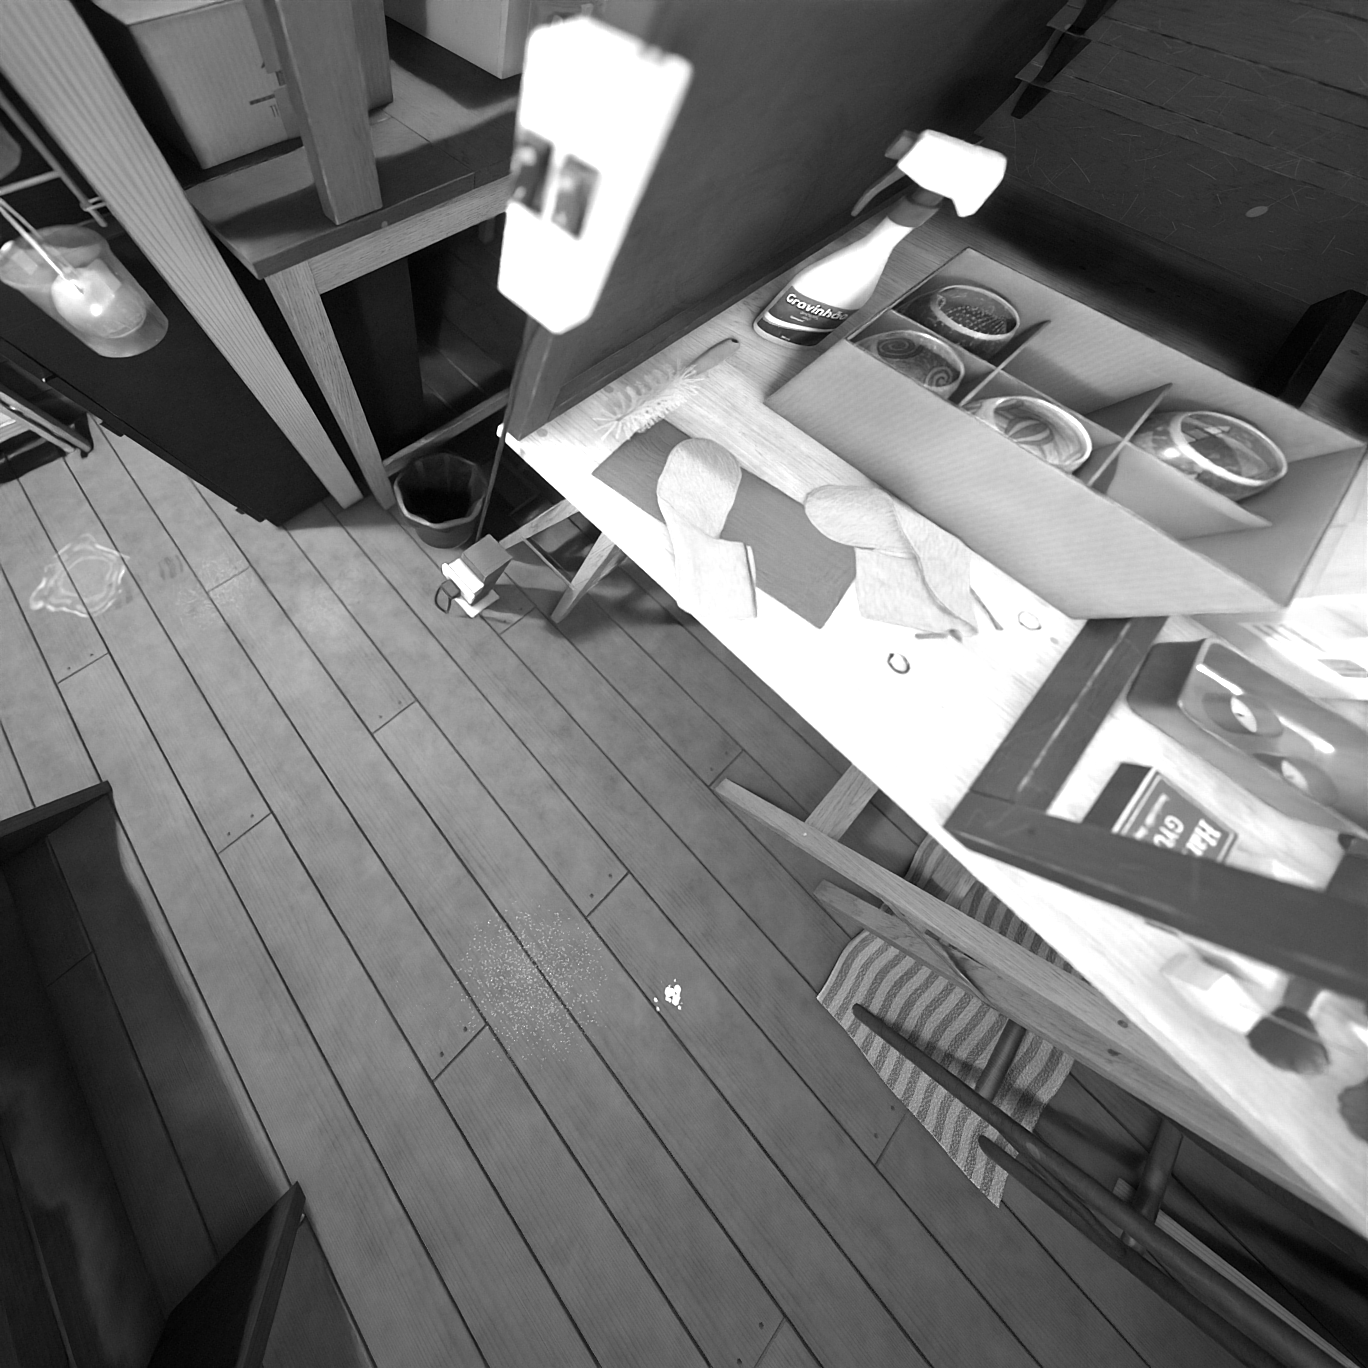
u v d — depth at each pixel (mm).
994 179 354
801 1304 698
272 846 934
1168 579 339
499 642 1122
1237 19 428
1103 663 365
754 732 1045
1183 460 382
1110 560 358
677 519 432
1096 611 389
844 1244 724
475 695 1068
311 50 328
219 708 1045
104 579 1171
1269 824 344
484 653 1110
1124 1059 473
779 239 540
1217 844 321
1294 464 392
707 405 508
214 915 885
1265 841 339
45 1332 585
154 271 525
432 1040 815
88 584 1164
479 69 605
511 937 879
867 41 297
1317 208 560
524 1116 777
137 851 926
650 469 468
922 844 954
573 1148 762
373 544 1228
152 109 476
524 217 228
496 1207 733
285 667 1086
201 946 864
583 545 1239
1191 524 391
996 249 641
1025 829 301
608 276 342
